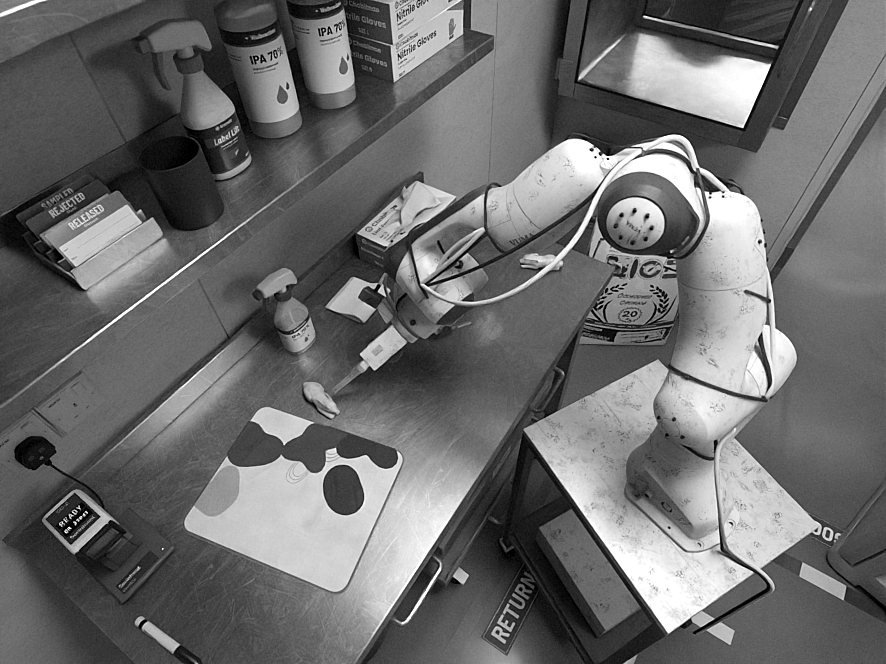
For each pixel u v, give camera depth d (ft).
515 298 4.331
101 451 3.452
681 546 3.303
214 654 2.824
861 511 5.996
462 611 5.549
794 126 6.073
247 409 3.738
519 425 5.252
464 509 4.750
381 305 3.533
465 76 5.220
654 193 2.093
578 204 2.435
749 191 6.835
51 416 2.927
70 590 3.029
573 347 5.176
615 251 6.385
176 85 2.851
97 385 3.221
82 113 2.527
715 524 3.248
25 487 3.102
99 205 2.304
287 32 3.294
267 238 3.898
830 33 5.344
